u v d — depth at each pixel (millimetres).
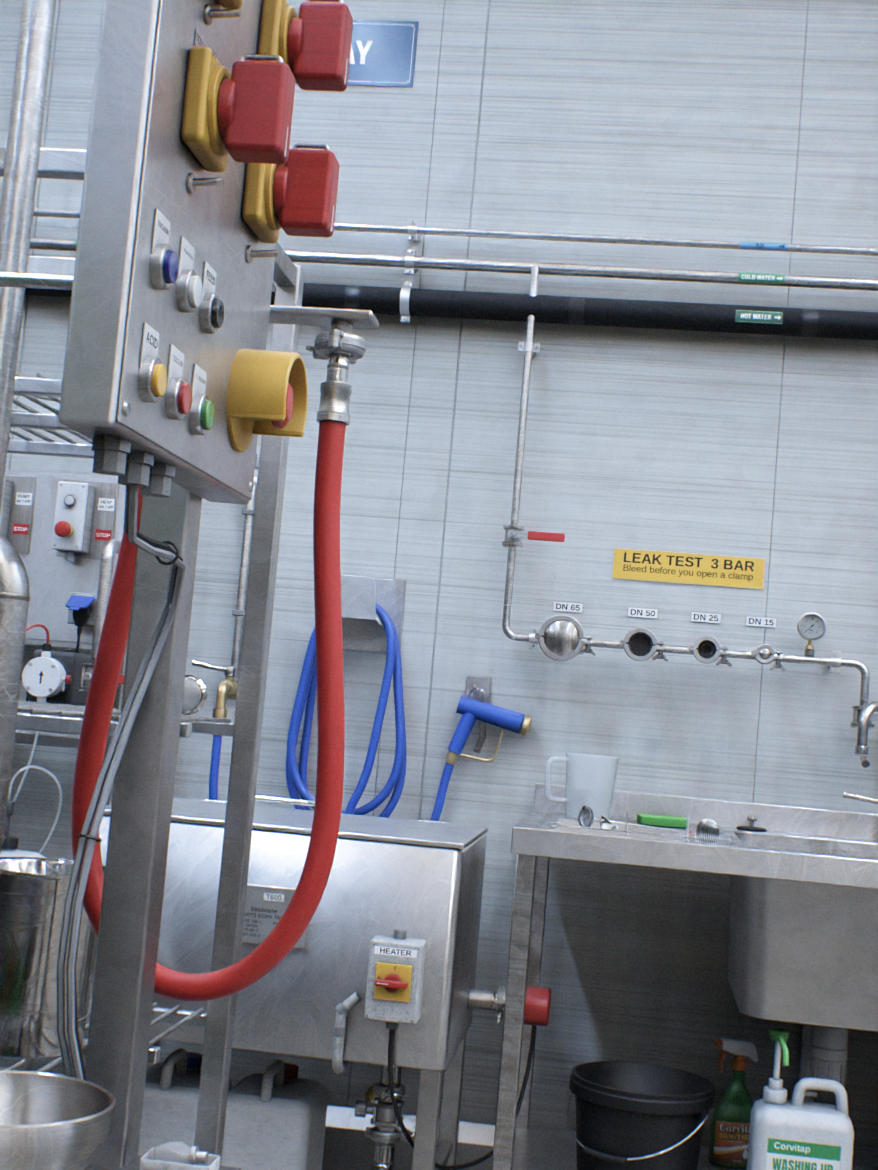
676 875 3702
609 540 3791
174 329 1070
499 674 3794
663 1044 3671
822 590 3720
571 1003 3704
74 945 1195
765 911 3027
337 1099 3749
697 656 3554
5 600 1059
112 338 975
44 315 4014
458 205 3910
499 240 3889
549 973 3717
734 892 3330
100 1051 1240
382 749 3811
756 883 3039
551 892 3733
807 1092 3567
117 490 3818
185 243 1075
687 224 3837
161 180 1020
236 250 1209
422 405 3875
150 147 994
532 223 3883
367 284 3920
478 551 3826
